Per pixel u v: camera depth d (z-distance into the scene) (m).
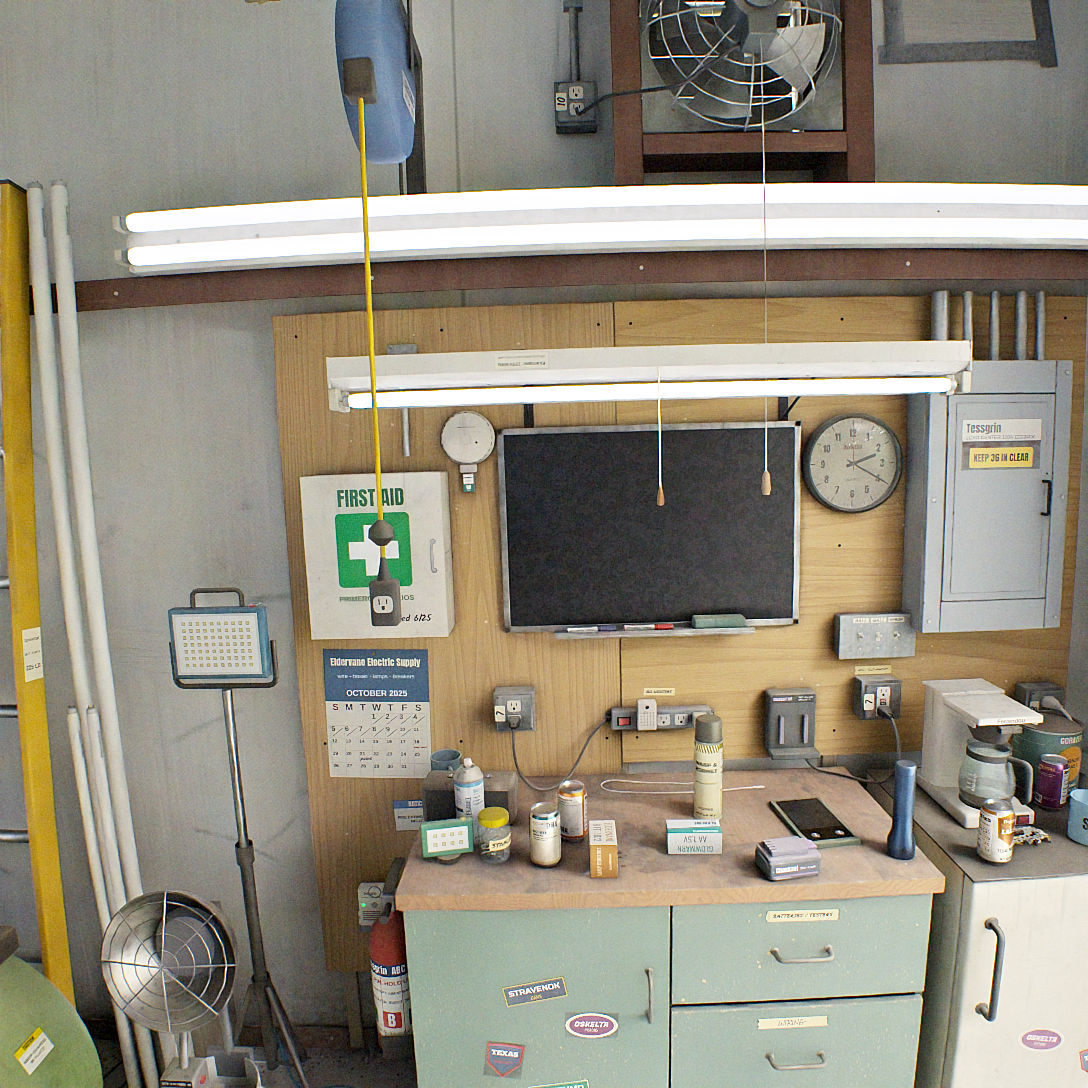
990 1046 1.411
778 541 1.824
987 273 1.590
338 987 2.083
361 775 1.934
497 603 1.868
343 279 1.613
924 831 1.560
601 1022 1.440
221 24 1.727
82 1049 1.472
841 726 1.899
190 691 1.954
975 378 1.664
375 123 1.209
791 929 1.408
